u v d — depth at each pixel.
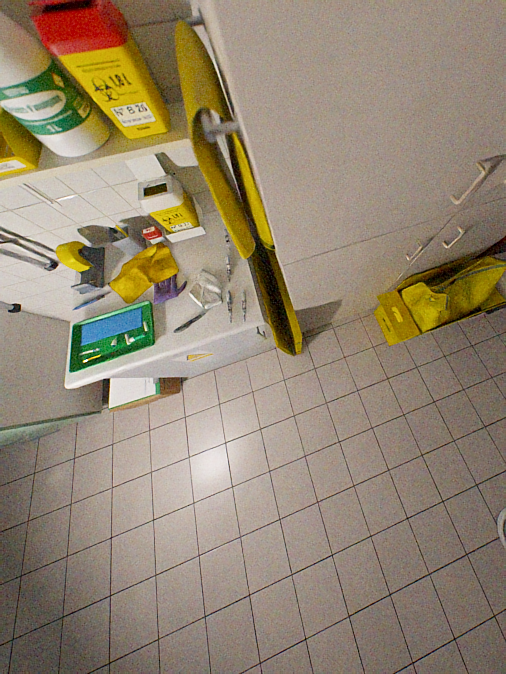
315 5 0.194
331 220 0.487
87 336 0.759
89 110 0.488
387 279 1.068
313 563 1.166
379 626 1.076
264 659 1.040
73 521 1.247
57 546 1.206
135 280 0.828
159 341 0.753
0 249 0.747
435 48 0.256
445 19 0.235
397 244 0.728
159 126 0.524
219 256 0.886
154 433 1.412
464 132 0.387
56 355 1.210
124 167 0.694
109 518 1.250
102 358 0.730
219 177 0.428
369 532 1.212
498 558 1.163
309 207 0.425
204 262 0.876
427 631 1.067
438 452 1.351
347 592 1.122
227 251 0.895
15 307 0.757
